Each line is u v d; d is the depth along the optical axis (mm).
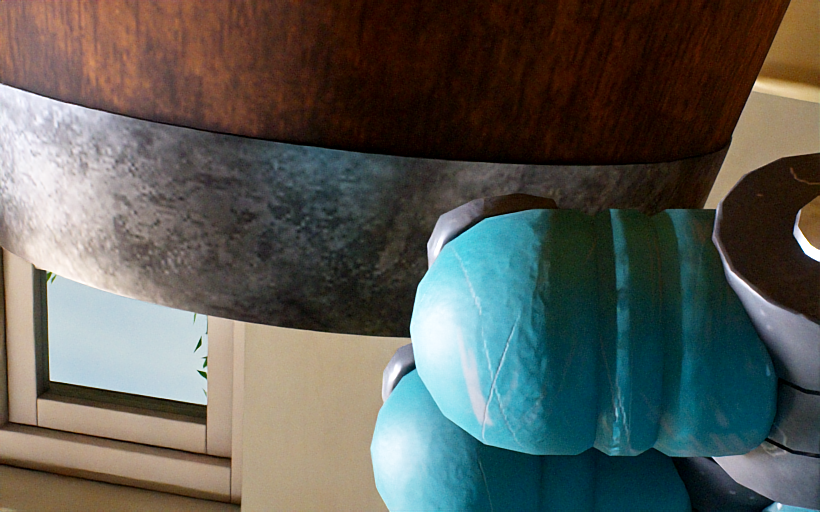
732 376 69
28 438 1907
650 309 70
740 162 1457
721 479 83
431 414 86
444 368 72
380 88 148
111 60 152
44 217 167
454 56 147
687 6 157
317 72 147
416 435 86
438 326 72
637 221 73
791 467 73
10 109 164
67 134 159
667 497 85
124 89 153
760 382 69
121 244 162
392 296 160
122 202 159
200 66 148
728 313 69
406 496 86
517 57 149
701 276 70
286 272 158
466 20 146
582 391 70
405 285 160
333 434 1666
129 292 165
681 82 164
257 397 1677
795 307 67
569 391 70
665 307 70
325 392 1652
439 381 73
